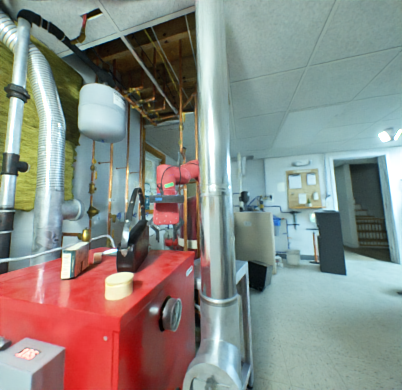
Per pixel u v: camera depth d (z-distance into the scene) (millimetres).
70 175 1169
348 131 2409
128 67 1708
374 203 4690
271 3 877
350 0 872
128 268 505
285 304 1777
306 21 966
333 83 1459
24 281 486
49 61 1072
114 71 1516
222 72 514
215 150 479
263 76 1361
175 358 543
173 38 1200
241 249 2726
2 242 674
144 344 388
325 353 1176
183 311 629
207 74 507
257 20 956
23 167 746
